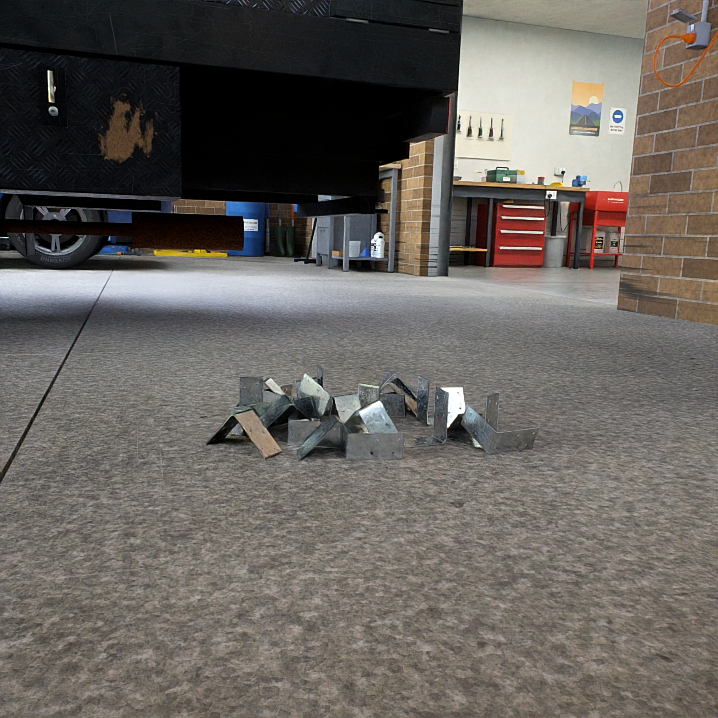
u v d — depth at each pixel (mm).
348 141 2332
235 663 501
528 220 7657
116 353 1716
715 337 2353
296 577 627
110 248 7932
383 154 2376
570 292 4228
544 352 1931
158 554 664
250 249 8665
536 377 1575
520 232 7616
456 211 7950
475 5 7247
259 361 1667
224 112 2197
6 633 531
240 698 464
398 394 1144
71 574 622
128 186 1726
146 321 2323
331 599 591
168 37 1680
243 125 2221
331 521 751
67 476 864
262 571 636
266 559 660
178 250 8819
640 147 3059
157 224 2810
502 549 697
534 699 472
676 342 2206
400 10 1841
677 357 1914
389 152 2419
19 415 1133
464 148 7826
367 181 2376
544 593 613
